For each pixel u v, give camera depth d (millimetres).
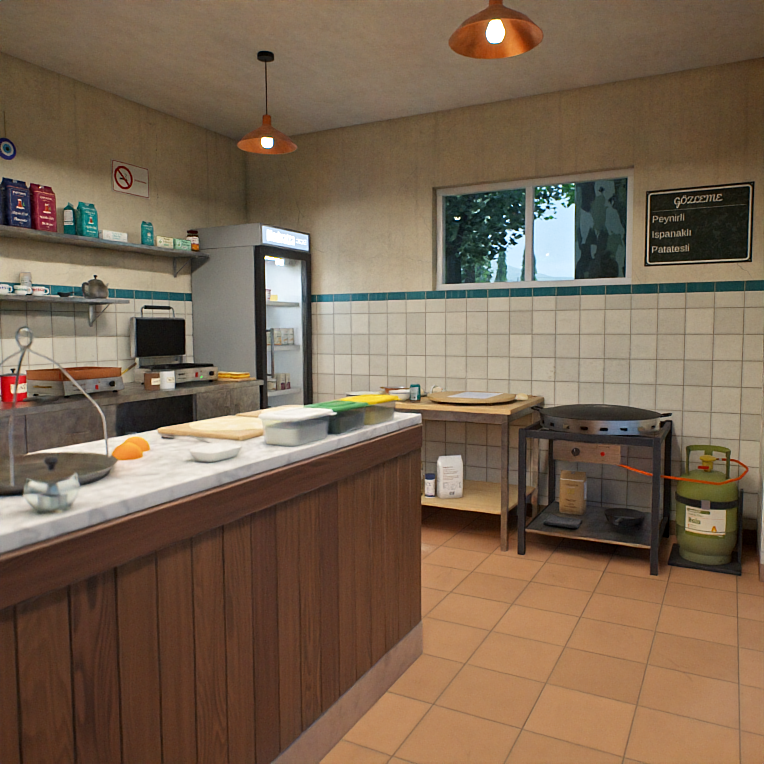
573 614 2893
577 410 3638
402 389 4293
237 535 1569
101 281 3884
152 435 2044
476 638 2674
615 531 3605
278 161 5111
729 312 3768
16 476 1465
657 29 3270
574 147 4097
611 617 2861
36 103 3676
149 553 1331
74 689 1187
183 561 1415
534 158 4213
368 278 4818
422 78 3898
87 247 3993
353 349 4915
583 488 3905
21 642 1093
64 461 1627
